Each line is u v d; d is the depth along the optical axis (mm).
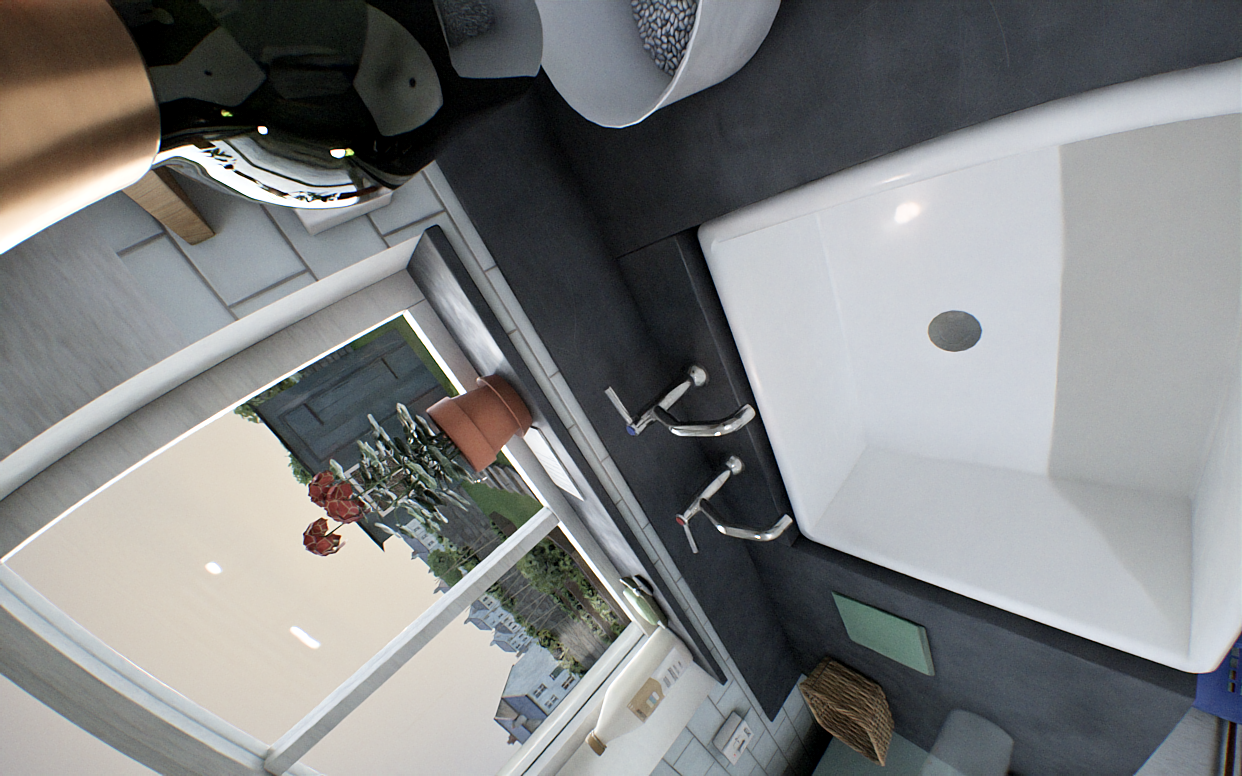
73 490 359
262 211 323
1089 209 350
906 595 537
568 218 492
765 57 271
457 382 613
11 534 325
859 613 646
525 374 474
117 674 404
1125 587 385
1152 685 326
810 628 838
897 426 683
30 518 336
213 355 384
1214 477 340
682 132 356
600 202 493
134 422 389
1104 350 407
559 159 475
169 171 280
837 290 612
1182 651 312
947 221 452
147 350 288
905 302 548
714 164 355
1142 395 400
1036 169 363
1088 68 164
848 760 952
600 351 544
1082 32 156
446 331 585
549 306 491
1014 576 457
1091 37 155
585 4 281
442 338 582
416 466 428
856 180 301
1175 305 336
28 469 303
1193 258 305
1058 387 466
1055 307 422
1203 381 347
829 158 286
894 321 576
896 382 634
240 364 444
